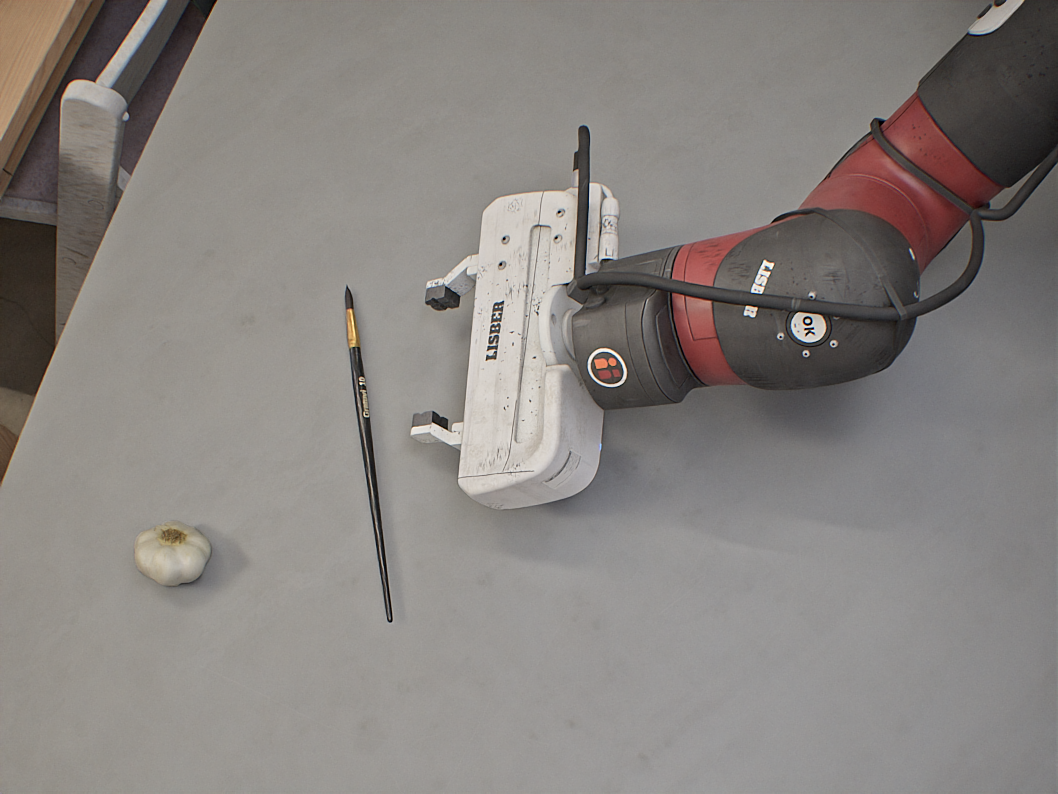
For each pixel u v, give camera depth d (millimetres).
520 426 765
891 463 807
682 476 825
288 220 922
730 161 887
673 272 700
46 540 875
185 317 911
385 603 819
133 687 835
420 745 798
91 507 877
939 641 770
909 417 814
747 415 830
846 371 673
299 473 862
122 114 1122
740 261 671
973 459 800
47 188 1480
